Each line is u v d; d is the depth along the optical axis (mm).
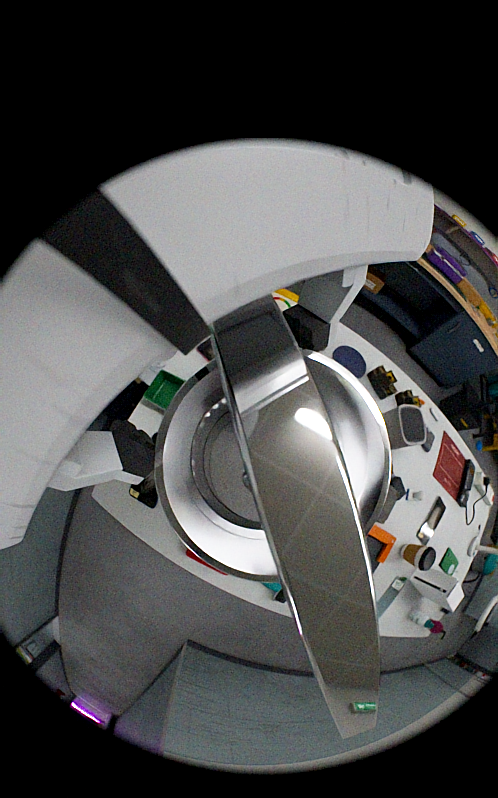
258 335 56
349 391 84
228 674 891
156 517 419
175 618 1112
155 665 1006
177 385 444
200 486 127
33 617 439
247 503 139
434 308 1129
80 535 1071
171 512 73
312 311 71
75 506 1082
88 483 54
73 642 841
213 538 90
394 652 1278
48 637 709
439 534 508
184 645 1055
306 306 72
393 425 423
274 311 58
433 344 1180
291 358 55
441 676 758
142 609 1083
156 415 437
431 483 514
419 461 512
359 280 51
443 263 547
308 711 614
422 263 622
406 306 1349
